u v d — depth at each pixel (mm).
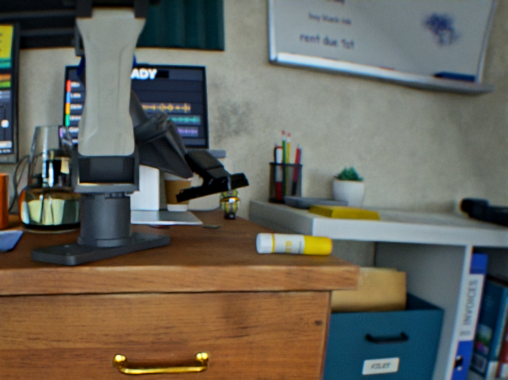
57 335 595
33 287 562
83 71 663
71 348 601
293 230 980
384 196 1287
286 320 610
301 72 1182
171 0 1082
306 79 1188
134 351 607
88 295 585
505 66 1199
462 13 1141
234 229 880
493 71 1201
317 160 1250
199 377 622
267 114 1211
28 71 1144
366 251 1328
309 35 1143
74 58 1143
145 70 1086
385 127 1233
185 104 1087
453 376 1032
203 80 1085
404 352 1006
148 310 594
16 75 1004
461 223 988
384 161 1260
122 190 619
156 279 569
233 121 1211
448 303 987
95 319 593
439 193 1294
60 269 559
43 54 1135
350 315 969
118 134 571
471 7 1139
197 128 1089
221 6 1100
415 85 1185
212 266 570
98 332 598
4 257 622
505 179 1293
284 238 640
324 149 1243
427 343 1006
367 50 1159
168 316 598
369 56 1164
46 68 1145
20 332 591
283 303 604
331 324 970
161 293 591
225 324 606
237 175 691
